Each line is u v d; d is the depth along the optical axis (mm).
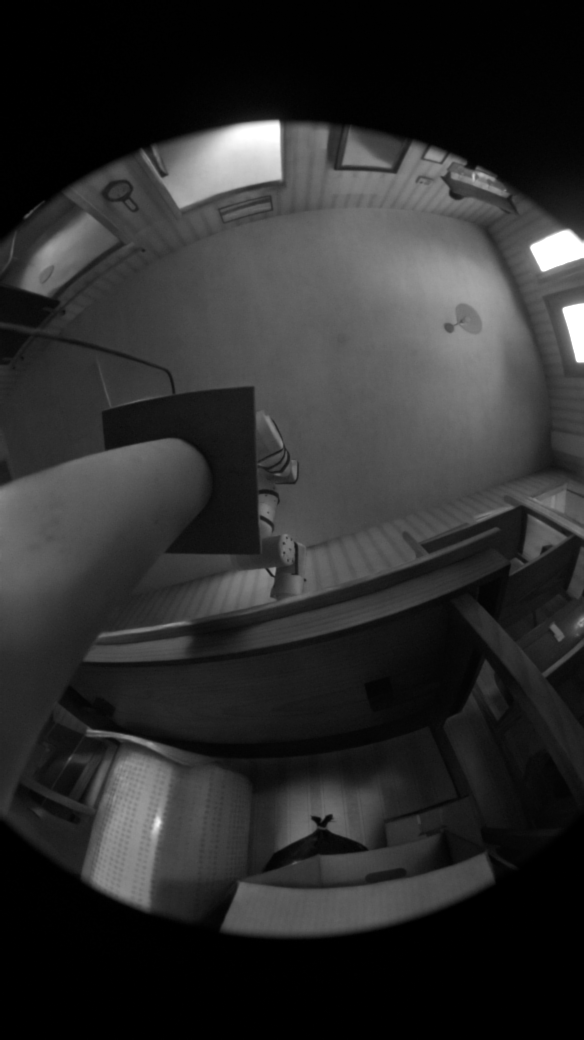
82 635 84
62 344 1400
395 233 1046
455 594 368
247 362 1706
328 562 2021
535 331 1267
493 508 1783
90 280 941
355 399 1834
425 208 739
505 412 1775
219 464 295
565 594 734
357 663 537
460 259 1074
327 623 413
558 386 1380
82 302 1149
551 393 1538
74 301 1060
